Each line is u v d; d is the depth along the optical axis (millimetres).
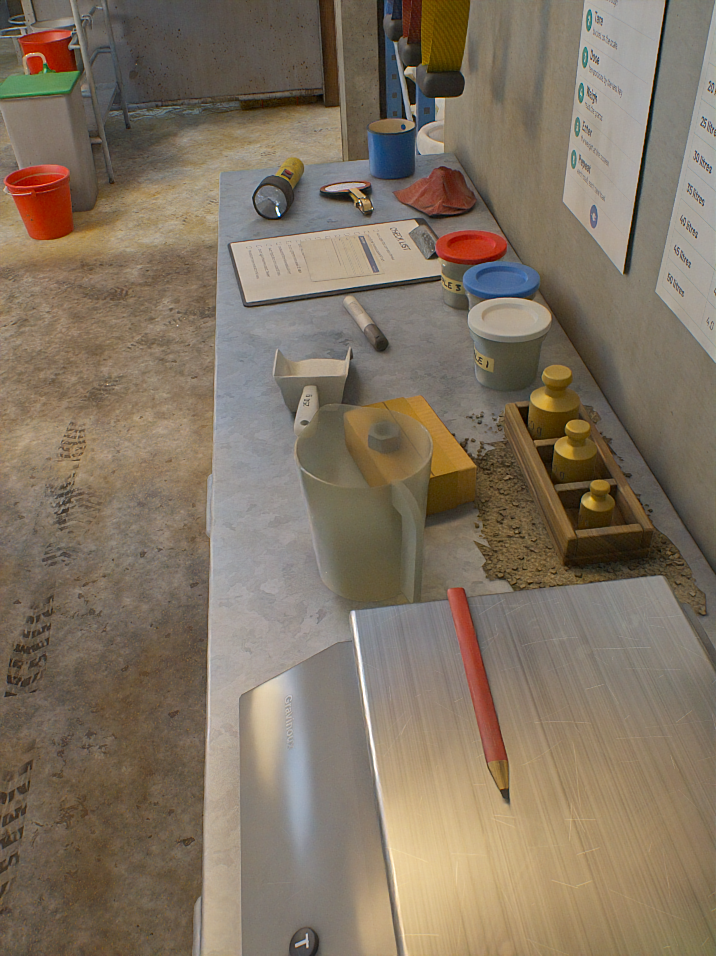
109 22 4646
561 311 1161
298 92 5030
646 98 829
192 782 1665
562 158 1094
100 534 2240
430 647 602
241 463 955
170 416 2649
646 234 870
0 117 5281
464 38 1163
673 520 849
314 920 500
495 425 988
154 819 1608
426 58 1232
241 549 847
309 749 585
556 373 889
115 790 1659
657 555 811
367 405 949
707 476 793
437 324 1177
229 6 4741
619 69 885
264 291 1270
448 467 857
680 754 528
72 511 2318
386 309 1218
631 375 945
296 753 590
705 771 518
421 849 489
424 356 1113
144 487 2383
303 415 935
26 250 3688
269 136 4735
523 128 1245
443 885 472
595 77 949
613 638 600
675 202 787
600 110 945
